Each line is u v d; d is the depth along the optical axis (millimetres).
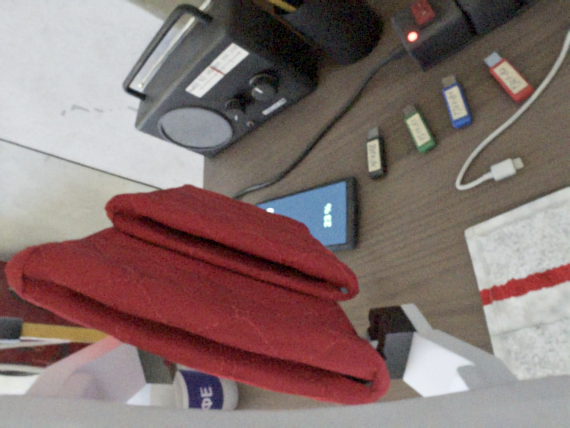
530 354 179
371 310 100
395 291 271
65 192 1033
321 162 375
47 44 411
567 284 174
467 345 76
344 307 305
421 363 83
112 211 103
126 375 80
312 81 402
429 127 284
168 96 407
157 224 120
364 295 293
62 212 1162
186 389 329
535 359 176
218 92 405
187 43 384
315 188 358
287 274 119
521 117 223
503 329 196
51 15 374
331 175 359
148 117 446
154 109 431
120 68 477
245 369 72
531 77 222
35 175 919
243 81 388
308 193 364
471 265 229
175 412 50
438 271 248
